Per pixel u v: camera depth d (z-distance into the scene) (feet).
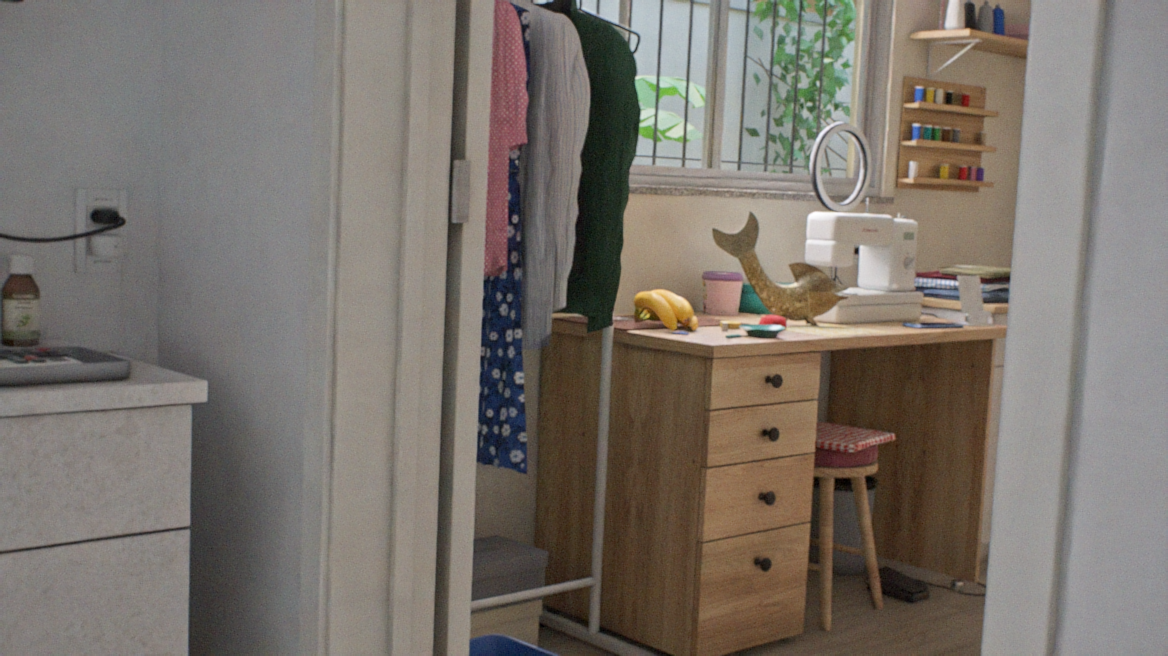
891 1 14.306
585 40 9.652
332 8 5.424
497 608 10.594
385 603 5.829
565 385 11.397
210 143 6.299
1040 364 3.209
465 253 5.964
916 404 13.362
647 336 10.591
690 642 10.429
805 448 10.983
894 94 14.437
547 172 9.424
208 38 6.280
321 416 5.587
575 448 11.331
